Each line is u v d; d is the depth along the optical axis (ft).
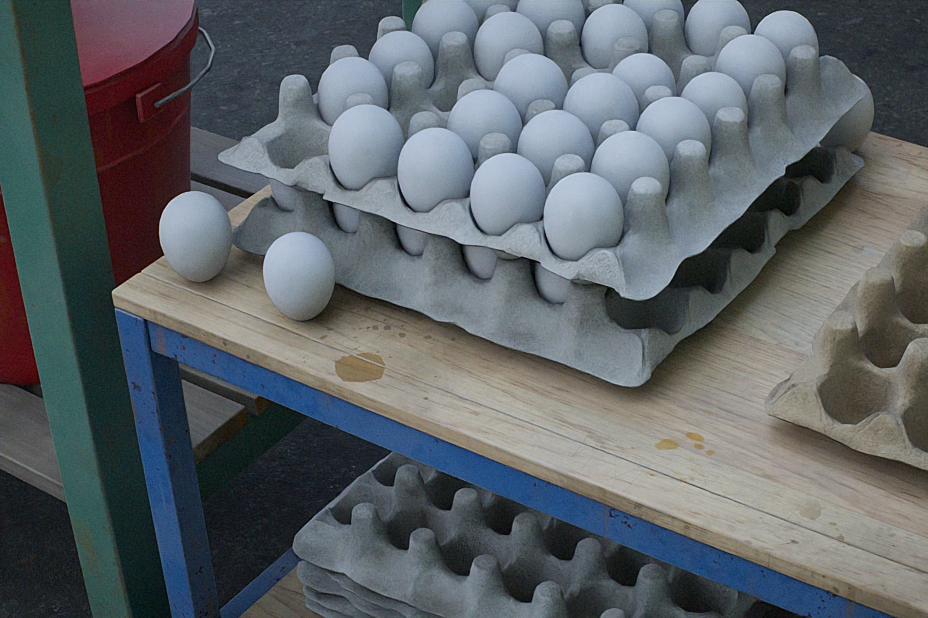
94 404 3.880
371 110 3.350
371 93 3.526
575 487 3.069
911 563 2.831
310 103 3.546
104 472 3.974
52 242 3.635
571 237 3.114
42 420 4.328
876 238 3.639
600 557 3.816
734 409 3.190
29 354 4.379
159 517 3.900
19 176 3.592
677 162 3.256
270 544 5.030
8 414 4.353
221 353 3.487
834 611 2.864
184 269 3.533
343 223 3.560
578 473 3.062
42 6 3.402
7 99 3.491
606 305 3.299
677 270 3.469
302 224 3.556
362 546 3.963
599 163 3.227
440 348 3.382
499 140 3.307
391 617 3.957
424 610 3.861
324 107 3.548
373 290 3.467
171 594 4.033
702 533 2.944
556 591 3.713
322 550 4.035
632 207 3.153
